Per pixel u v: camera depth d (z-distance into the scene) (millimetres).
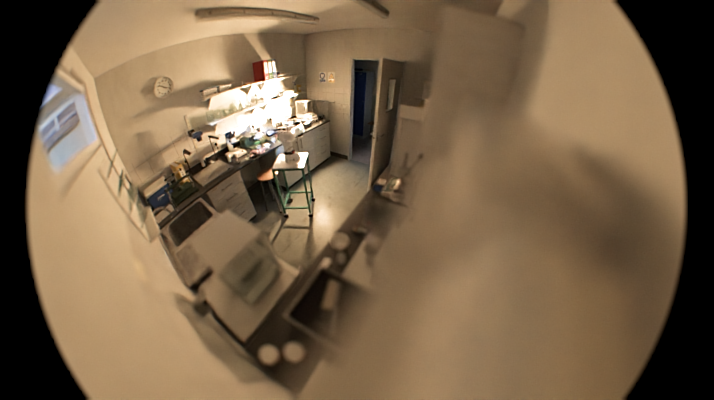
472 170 119
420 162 1608
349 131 3464
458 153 202
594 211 70
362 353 111
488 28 371
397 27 1865
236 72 1870
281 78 2380
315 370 99
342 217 2670
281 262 1171
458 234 159
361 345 115
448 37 473
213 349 455
